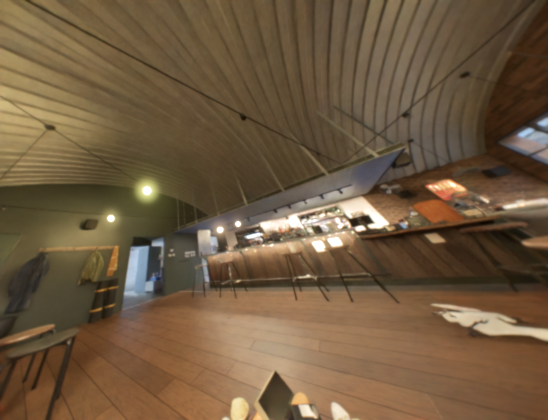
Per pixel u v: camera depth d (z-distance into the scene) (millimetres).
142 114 2079
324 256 2280
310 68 2113
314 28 1670
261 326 1312
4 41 1036
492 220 1421
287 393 619
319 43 1824
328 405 598
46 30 1056
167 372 932
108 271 2776
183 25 1344
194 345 1184
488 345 753
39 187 2683
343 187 2966
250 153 3665
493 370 629
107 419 690
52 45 1153
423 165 3524
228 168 4127
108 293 2570
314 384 696
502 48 2139
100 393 851
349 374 718
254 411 621
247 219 4433
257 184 4815
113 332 1725
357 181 2800
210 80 1917
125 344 1387
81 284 2456
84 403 800
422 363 713
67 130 1892
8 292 1866
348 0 1527
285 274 2536
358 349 866
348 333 1024
